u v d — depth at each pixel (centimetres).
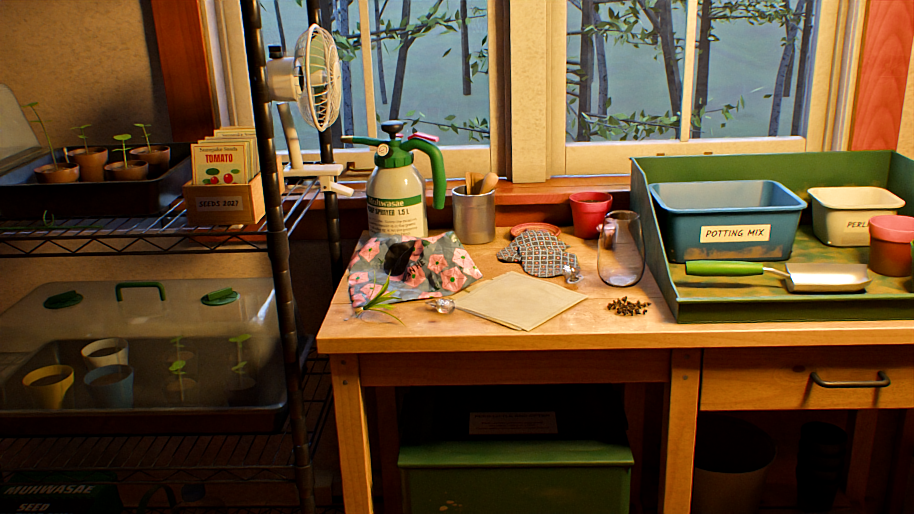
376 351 124.3
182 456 196.5
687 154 174.9
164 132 169.7
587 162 176.3
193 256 178.9
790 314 122.4
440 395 152.0
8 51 165.2
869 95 160.3
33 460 198.4
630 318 126.3
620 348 122.7
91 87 167.1
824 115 171.1
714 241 143.5
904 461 184.1
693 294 133.0
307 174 147.6
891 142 163.3
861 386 121.1
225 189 121.7
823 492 168.9
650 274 142.9
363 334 124.4
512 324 124.8
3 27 163.6
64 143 171.3
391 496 182.8
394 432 177.2
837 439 170.7
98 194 128.0
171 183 134.1
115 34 163.3
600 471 132.7
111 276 181.2
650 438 190.2
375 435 192.6
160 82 166.2
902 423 181.4
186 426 142.2
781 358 124.1
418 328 125.7
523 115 168.9
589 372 126.9
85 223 142.1
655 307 129.8
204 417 141.0
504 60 167.9
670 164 160.7
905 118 163.3
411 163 156.8
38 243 179.1
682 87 171.5
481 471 133.5
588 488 133.9
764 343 121.5
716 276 133.5
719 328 121.9
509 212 171.2
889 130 162.5
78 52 164.8
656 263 138.2
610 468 132.4
